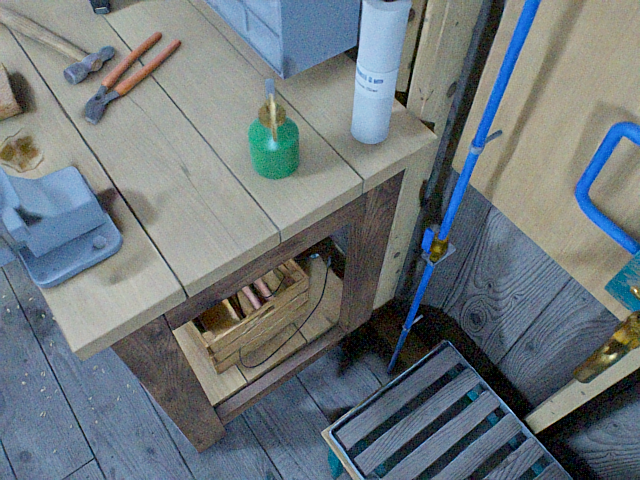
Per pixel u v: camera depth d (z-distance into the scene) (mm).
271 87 791
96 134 910
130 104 949
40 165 872
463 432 1150
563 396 1017
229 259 788
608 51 599
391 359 1532
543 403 1141
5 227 662
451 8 773
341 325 1531
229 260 788
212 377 1435
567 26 625
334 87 982
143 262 782
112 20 1069
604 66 612
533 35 669
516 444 1155
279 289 1563
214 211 832
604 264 763
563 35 635
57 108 940
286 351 1477
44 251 763
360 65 794
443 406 1178
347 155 897
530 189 809
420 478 1131
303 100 963
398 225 1247
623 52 586
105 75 986
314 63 955
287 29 859
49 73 986
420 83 899
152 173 868
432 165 1124
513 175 824
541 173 774
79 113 935
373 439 1171
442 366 1226
